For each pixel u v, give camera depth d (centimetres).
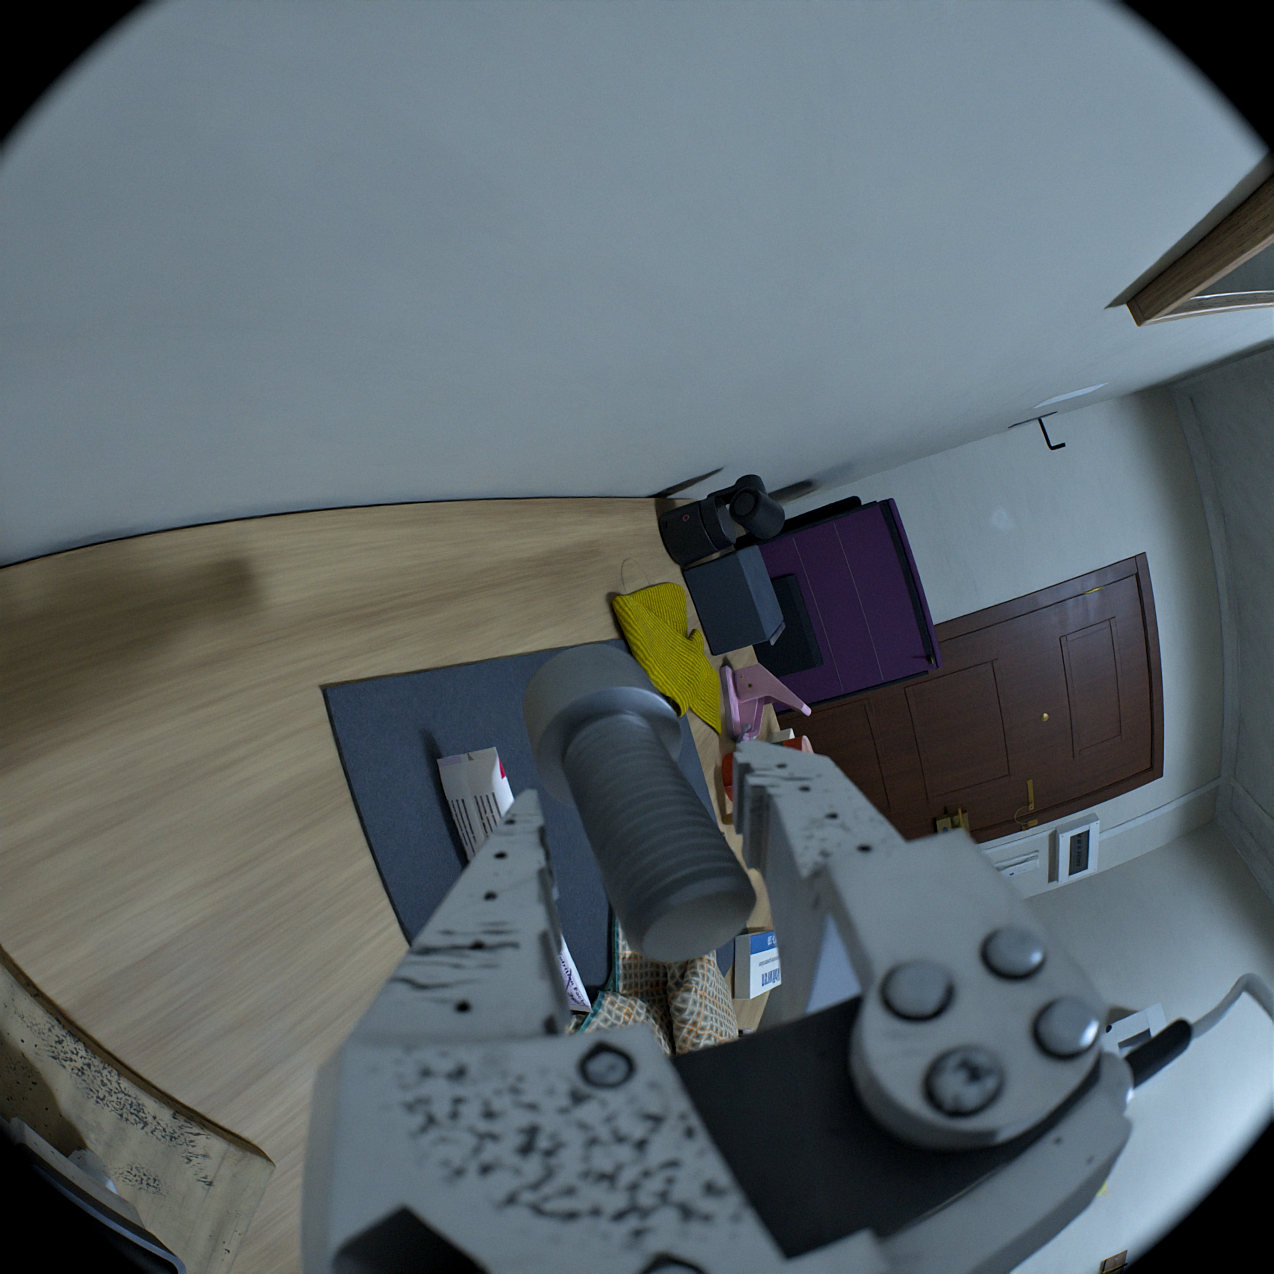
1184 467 116.8
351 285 10.6
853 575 103.2
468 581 32.8
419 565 29.5
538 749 10.2
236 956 13.8
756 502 57.5
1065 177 9.5
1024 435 149.2
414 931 21.3
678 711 50.6
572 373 22.6
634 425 34.2
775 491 118.4
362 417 18.2
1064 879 163.8
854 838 6.7
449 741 27.3
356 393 16.3
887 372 38.5
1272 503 69.9
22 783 8.2
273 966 15.0
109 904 10.0
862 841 6.5
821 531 103.9
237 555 19.3
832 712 203.3
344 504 26.4
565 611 41.3
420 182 8.0
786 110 8.2
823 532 103.8
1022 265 18.8
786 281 18.9
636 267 15.2
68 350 5.4
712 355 25.8
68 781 10.1
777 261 16.9
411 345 15.0
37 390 5.4
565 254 13.2
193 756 15.4
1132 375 72.2
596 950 31.5
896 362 35.9
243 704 18.1
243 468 16.7
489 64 5.2
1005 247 16.7
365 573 25.9
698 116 8.2
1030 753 171.5
